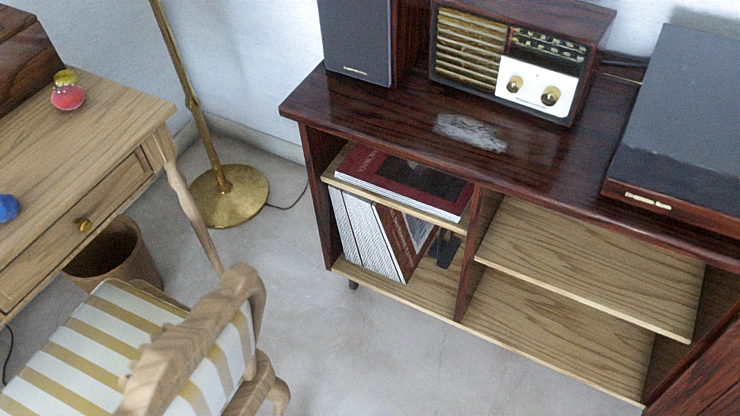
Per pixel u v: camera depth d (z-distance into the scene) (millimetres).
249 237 1843
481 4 954
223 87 1958
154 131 1158
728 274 1026
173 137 2041
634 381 1339
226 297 776
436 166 993
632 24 1114
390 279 1552
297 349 1579
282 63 1713
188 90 1584
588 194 919
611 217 886
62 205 985
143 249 1550
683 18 1059
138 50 1763
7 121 1131
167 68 1901
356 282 1672
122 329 1120
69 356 1087
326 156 1302
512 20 922
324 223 1431
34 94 1184
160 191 1992
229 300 774
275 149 2064
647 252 1224
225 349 803
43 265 1021
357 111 1076
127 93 1174
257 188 1951
